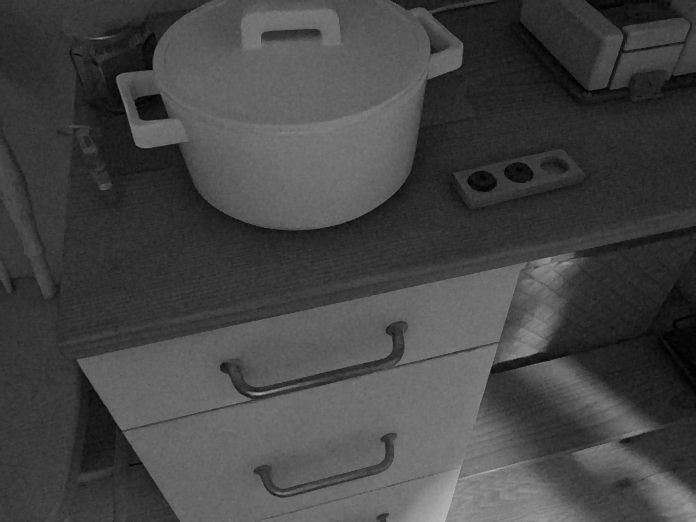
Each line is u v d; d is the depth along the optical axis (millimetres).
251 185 467
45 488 681
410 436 738
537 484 1126
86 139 487
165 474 650
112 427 1222
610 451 1165
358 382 612
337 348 557
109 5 609
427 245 499
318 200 477
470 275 526
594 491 1115
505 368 1252
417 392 660
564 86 646
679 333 1182
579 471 1141
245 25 469
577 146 582
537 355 1247
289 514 823
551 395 1137
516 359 1236
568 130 599
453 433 764
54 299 864
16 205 762
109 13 596
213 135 440
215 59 477
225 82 455
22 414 749
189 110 437
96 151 499
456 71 676
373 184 490
